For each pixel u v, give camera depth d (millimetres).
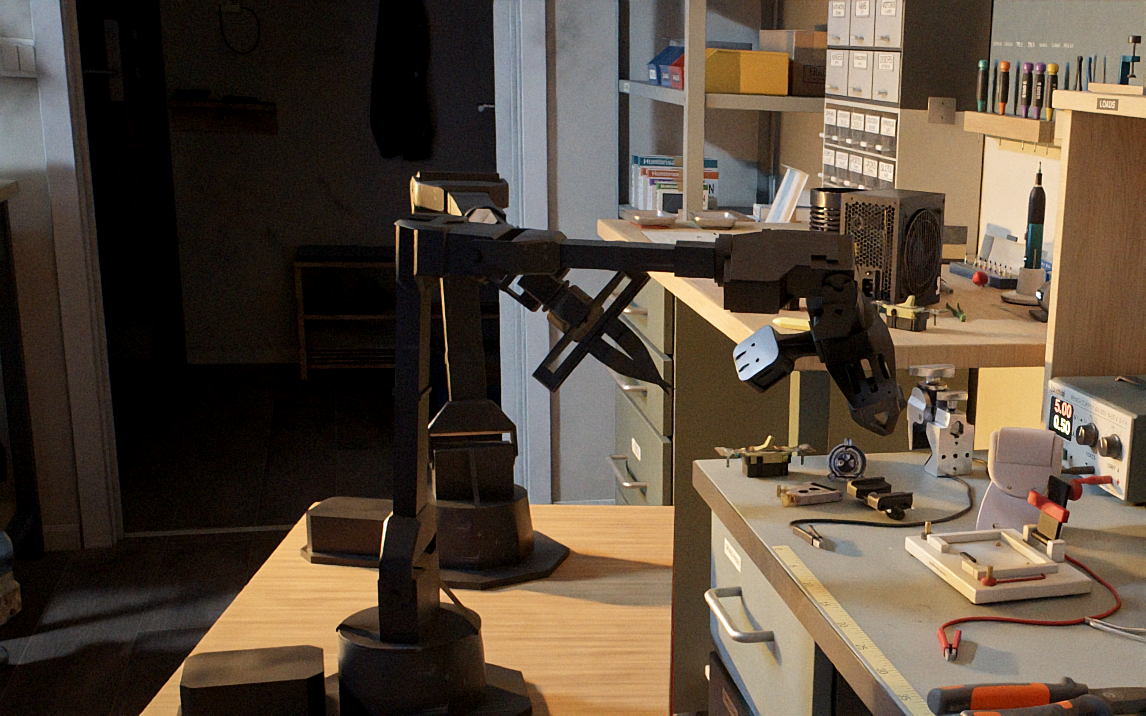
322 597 1665
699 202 3034
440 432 1756
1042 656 1196
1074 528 1536
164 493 4082
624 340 1486
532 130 3721
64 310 3468
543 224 3791
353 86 5579
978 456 1797
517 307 3884
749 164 3947
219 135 5468
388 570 1318
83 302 3477
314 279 5711
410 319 1291
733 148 3921
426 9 5596
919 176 2632
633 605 1696
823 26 3506
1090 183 1764
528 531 1809
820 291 1326
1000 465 1490
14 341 3391
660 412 2558
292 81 5504
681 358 2530
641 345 1497
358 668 1336
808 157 3665
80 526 3616
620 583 1763
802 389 1799
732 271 1287
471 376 1779
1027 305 2157
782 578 1367
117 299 5495
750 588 1539
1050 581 1322
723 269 1302
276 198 5590
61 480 3574
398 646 1333
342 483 4266
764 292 1292
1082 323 1810
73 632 3131
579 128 3772
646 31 3766
